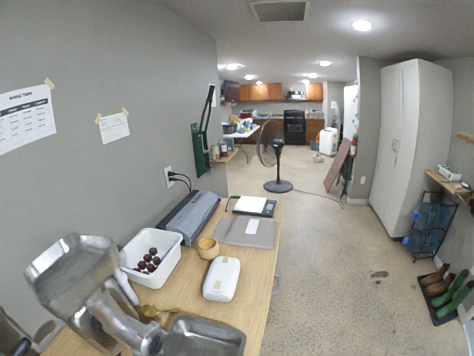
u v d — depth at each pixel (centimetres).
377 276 131.3
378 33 99.1
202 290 57.8
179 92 110.0
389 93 166.7
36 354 18.2
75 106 47.4
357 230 199.6
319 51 191.5
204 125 148.6
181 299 54.1
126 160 74.2
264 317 46.5
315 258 172.5
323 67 291.3
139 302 51.5
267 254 72.2
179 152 115.8
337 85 481.3
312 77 436.6
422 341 52.8
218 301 53.3
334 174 289.3
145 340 24.5
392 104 164.2
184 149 121.4
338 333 94.2
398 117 153.8
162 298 54.1
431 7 31.7
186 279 62.5
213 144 168.7
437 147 115.5
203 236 86.1
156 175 95.0
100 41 50.0
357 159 231.9
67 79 41.8
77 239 36.1
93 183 58.0
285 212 258.9
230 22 117.6
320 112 582.8
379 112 198.8
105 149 62.8
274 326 112.3
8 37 15.5
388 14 64.2
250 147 631.4
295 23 116.2
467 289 44.5
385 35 97.9
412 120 127.6
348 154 275.8
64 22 32.3
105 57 54.7
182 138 118.2
